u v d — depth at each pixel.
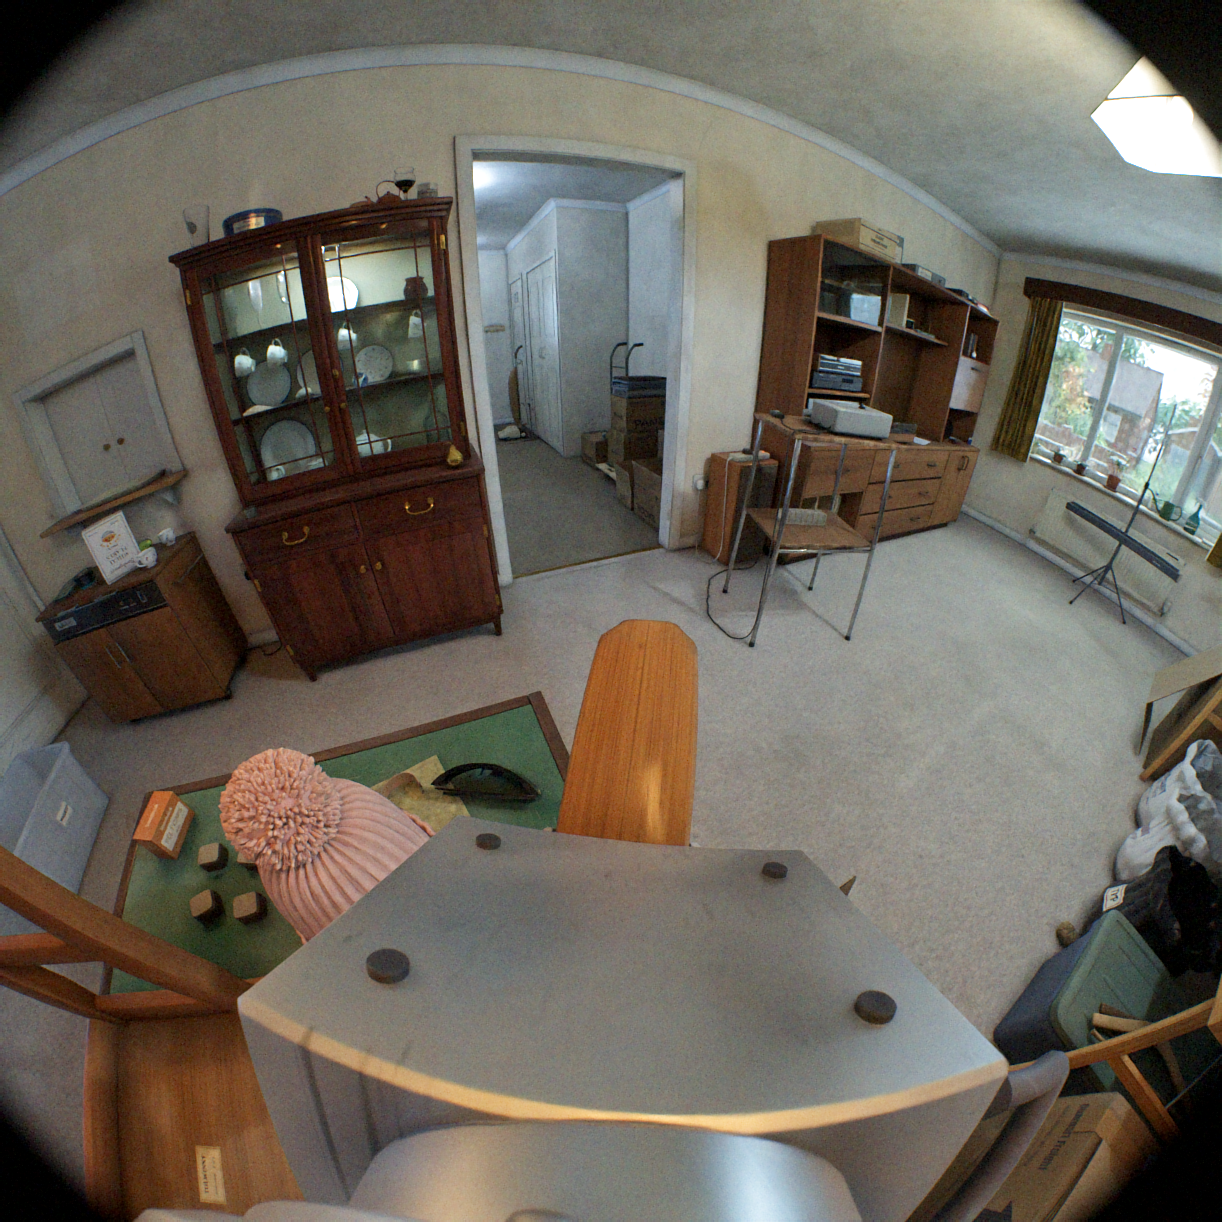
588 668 1.741
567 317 3.416
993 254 2.040
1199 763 0.680
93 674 1.115
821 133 1.287
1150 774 0.956
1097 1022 0.314
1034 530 2.669
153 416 1.121
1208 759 0.645
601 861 0.090
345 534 1.382
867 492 2.265
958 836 1.018
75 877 0.729
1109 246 1.068
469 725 0.644
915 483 2.414
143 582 1.083
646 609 2.067
